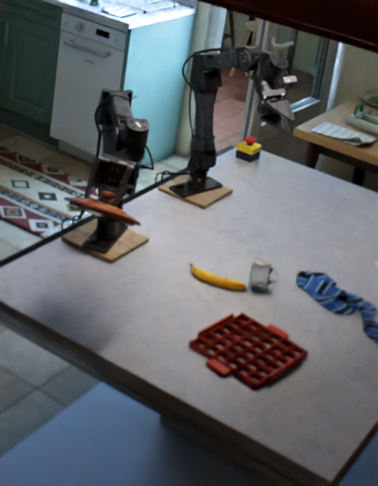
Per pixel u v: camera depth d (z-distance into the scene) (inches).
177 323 94.28
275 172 134.00
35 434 109.69
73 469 105.18
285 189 128.88
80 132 202.28
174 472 106.89
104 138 107.07
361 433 81.98
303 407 84.30
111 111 103.84
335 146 157.77
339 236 117.55
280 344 92.06
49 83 205.93
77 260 103.31
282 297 101.79
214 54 117.89
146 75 199.04
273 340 92.55
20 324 93.40
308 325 97.21
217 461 109.55
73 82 201.05
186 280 102.43
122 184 91.09
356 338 96.13
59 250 104.84
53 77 204.96
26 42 207.88
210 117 121.00
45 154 208.00
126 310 95.25
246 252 110.31
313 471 76.61
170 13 200.92
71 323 91.78
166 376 85.87
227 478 107.13
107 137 106.85
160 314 95.41
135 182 93.38
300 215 121.75
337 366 91.01
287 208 123.22
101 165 93.82
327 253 112.83
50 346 91.65
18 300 94.31
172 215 116.78
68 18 198.65
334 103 194.52
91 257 104.34
